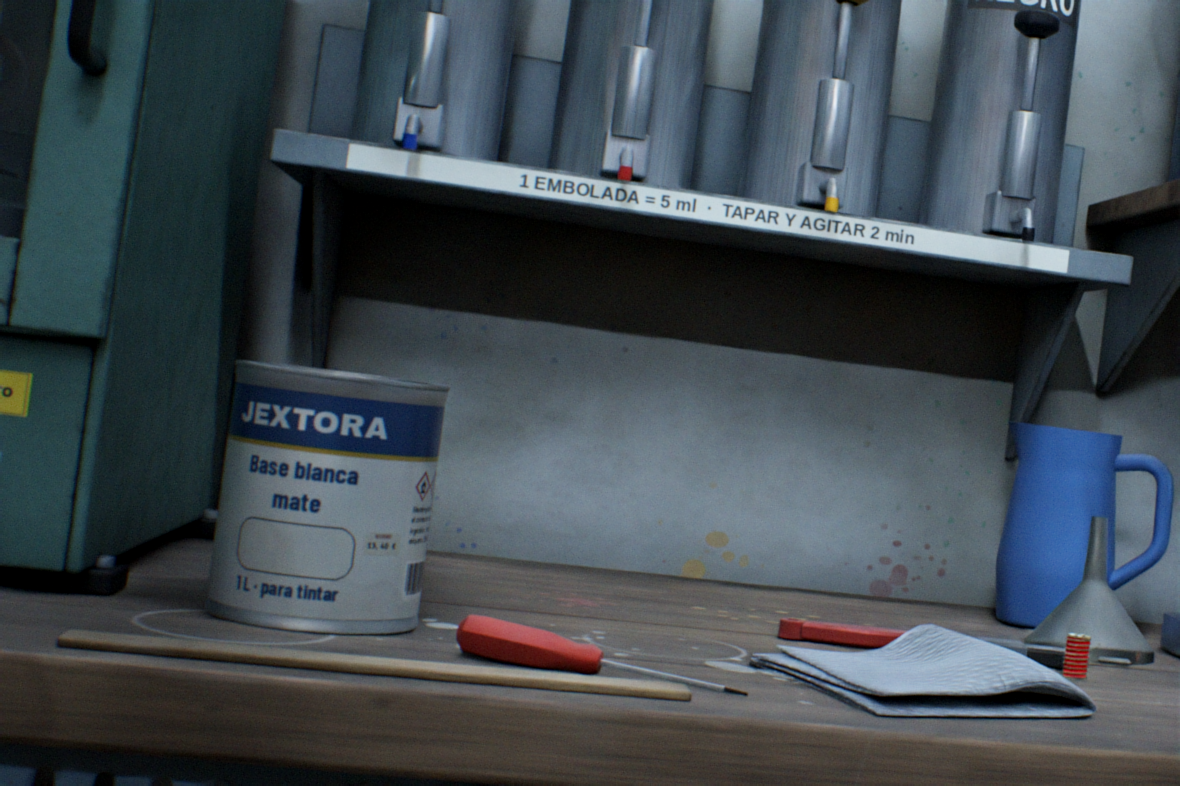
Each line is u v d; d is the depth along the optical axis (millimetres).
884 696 892
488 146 1245
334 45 1303
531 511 1349
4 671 731
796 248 1315
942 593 1425
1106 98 1462
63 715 736
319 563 880
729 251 1386
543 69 1339
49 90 870
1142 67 1470
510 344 1346
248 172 1219
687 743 800
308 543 879
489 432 1341
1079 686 1044
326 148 1151
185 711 748
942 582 1425
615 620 1077
